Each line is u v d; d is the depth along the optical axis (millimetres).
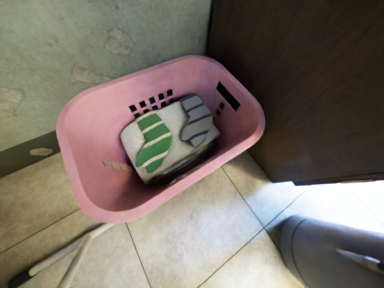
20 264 368
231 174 505
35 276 361
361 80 195
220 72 376
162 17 325
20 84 285
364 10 166
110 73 366
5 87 276
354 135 232
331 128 256
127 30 308
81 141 295
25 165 464
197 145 362
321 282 297
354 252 256
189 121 388
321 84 237
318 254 309
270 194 485
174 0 310
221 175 501
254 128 310
